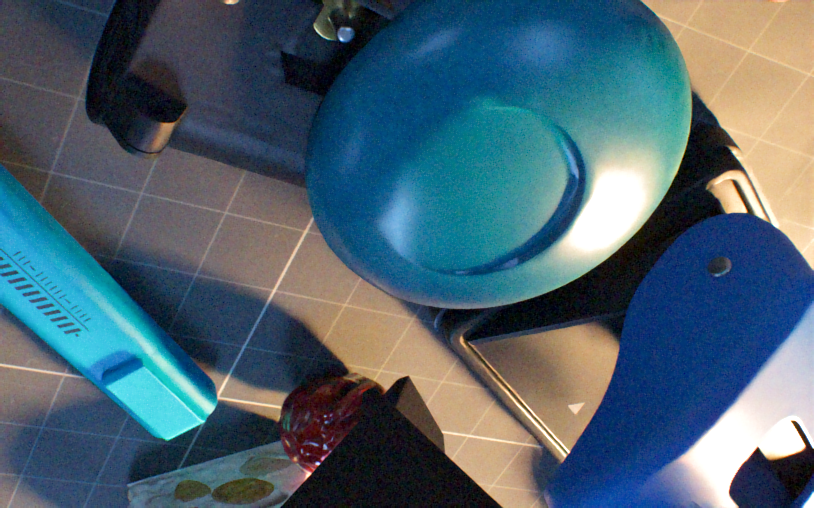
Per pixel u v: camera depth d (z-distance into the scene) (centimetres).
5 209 29.5
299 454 36.3
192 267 34.3
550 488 31.6
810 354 32.2
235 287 35.2
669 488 31.5
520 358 37.9
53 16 27.9
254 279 35.2
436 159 23.2
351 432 12.8
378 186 23.6
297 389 37.4
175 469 40.3
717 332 31.7
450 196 23.9
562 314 35.2
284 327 36.9
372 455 11.9
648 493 31.4
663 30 24.0
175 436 36.4
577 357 38.5
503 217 24.6
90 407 37.2
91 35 28.5
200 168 32.0
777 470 35.3
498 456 44.3
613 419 31.8
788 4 33.1
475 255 25.3
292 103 23.4
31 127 29.8
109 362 33.9
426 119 22.7
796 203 38.8
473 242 24.9
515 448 44.2
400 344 38.7
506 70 22.4
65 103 29.6
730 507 33.3
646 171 25.1
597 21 22.8
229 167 32.2
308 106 23.6
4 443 37.4
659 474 31.0
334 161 23.6
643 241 35.5
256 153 24.1
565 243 25.5
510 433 43.5
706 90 34.5
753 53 34.0
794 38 34.0
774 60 34.3
